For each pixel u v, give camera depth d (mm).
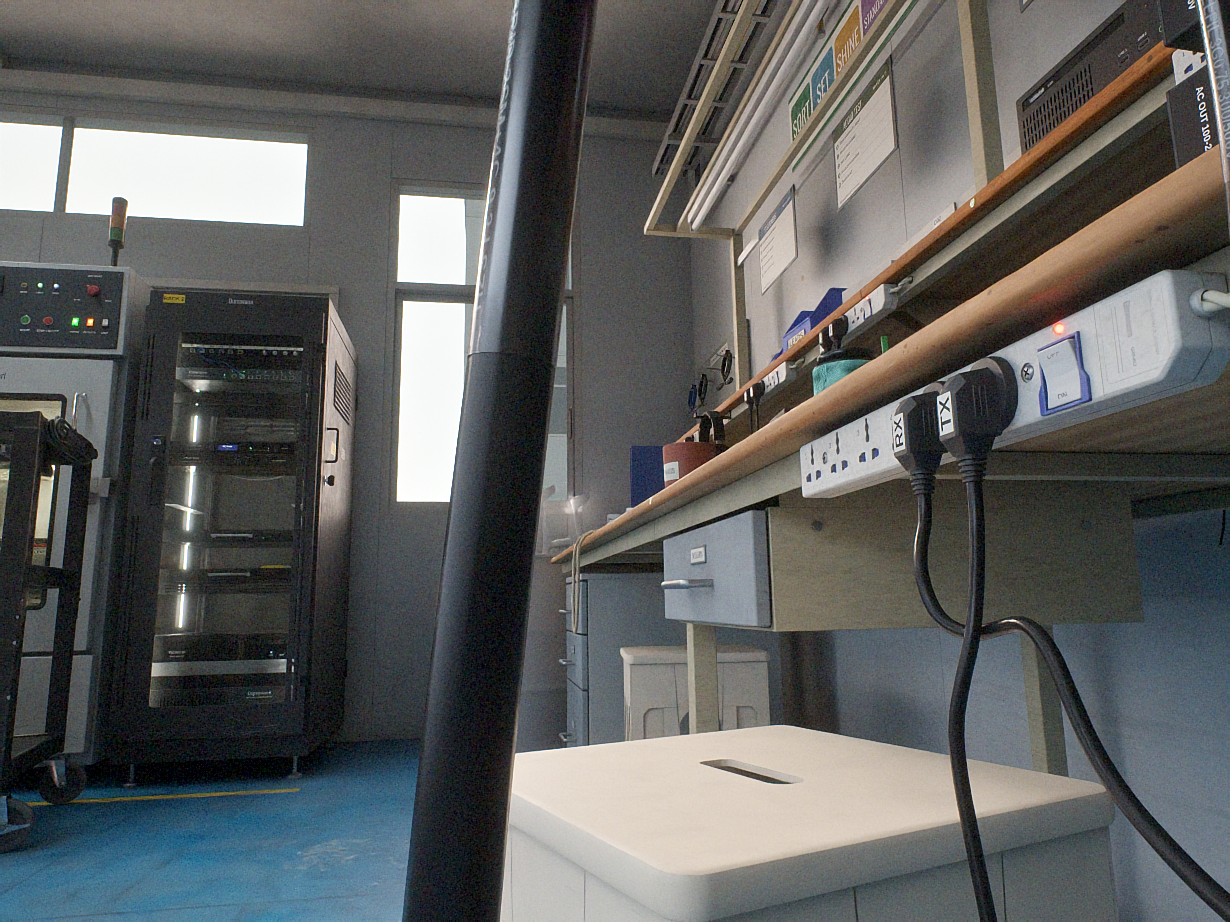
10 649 2012
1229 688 1132
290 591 2784
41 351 2814
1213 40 175
